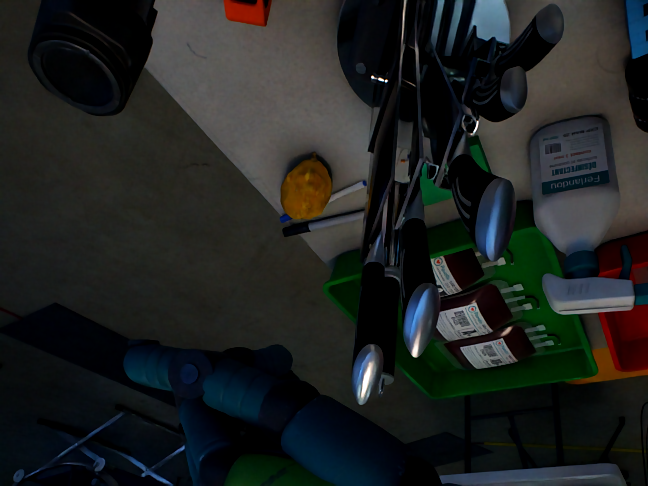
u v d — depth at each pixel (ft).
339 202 2.598
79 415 12.152
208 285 7.490
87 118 5.279
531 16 1.829
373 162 1.725
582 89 2.036
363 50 1.883
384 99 1.676
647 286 1.806
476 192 1.057
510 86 1.200
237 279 7.320
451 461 13.314
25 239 6.927
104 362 9.674
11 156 5.770
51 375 10.404
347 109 2.165
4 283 7.815
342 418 0.567
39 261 7.303
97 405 11.578
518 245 2.760
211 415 0.642
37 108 5.233
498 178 1.019
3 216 6.586
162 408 11.509
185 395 0.614
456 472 14.089
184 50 2.014
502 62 1.445
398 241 1.734
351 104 2.145
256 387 0.595
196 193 6.001
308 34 1.927
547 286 1.903
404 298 1.211
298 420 0.566
